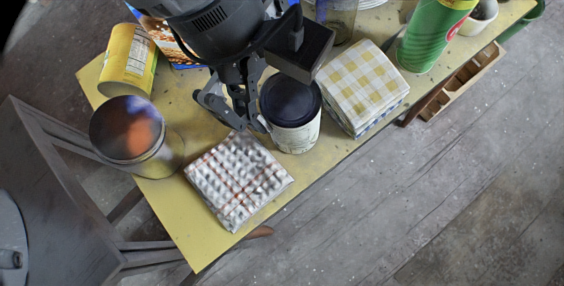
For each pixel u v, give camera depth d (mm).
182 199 416
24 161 403
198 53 237
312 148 435
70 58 1262
